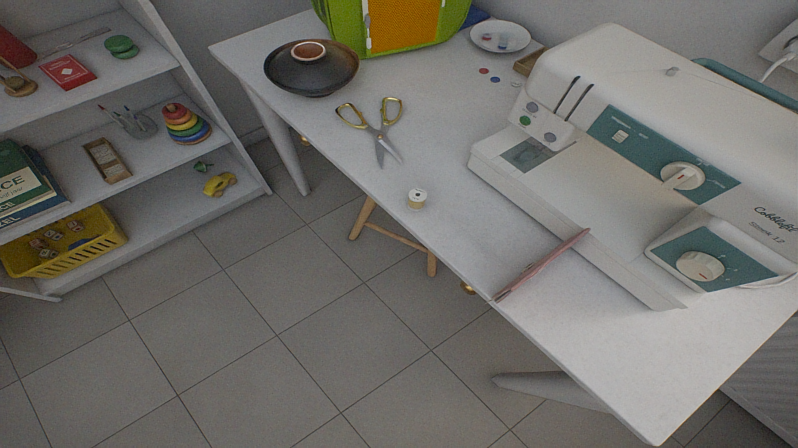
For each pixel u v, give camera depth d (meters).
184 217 1.353
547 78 0.447
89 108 1.087
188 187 1.414
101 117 1.129
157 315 1.268
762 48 0.541
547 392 0.775
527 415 1.133
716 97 0.398
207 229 1.425
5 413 1.125
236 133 1.531
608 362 0.521
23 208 0.949
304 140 0.787
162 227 1.333
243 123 1.508
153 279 1.329
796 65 0.525
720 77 0.415
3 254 1.155
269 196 1.497
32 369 1.184
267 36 0.850
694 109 0.390
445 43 0.843
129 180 1.056
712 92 0.402
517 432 1.111
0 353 1.206
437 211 0.635
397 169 0.676
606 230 0.539
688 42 0.639
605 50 0.433
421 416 1.130
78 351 1.210
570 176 0.583
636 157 0.427
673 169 0.393
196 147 1.113
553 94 0.456
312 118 0.732
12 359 1.197
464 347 1.228
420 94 0.765
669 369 0.518
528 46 0.841
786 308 0.560
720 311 0.557
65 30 0.887
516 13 0.846
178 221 1.345
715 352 0.529
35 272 1.154
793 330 0.750
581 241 0.563
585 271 0.586
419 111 0.743
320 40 0.752
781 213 0.353
